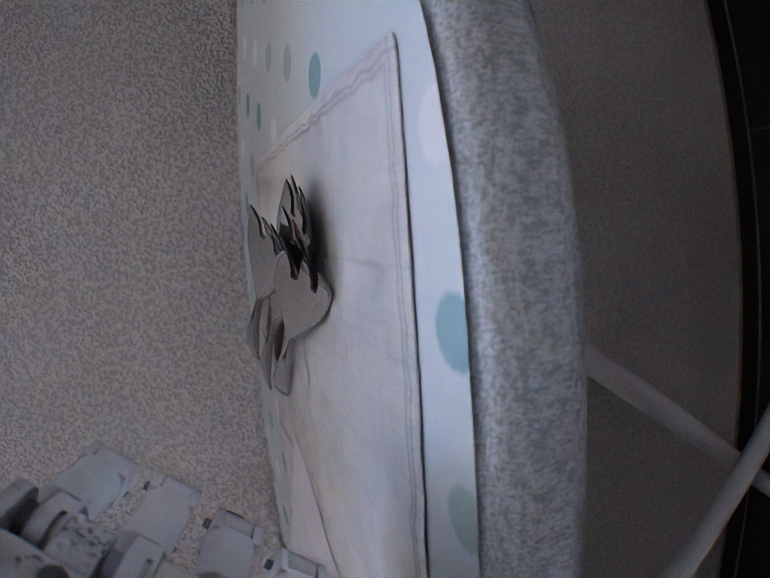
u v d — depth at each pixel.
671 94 0.709
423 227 0.114
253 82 0.314
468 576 0.111
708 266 0.752
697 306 0.743
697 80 0.737
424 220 0.113
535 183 0.098
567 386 0.102
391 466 0.149
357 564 0.201
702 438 0.441
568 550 0.106
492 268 0.098
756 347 0.808
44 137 0.414
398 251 0.126
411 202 0.118
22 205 0.410
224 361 0.486
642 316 0.692
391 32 0.117
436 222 0.108
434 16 0.101
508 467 0.101
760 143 0.762
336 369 0.192
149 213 0.455
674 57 0.713
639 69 0.681
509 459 0.100
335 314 0.185
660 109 0.699
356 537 0.196
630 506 0.708
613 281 0.667
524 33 0.101
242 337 0.492
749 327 0.795
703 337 0.753
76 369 0.435
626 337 0.681
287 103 0.227
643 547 0.731
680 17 0.722
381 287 0.139
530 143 0.098
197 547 0.480
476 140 0.097
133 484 0.144
